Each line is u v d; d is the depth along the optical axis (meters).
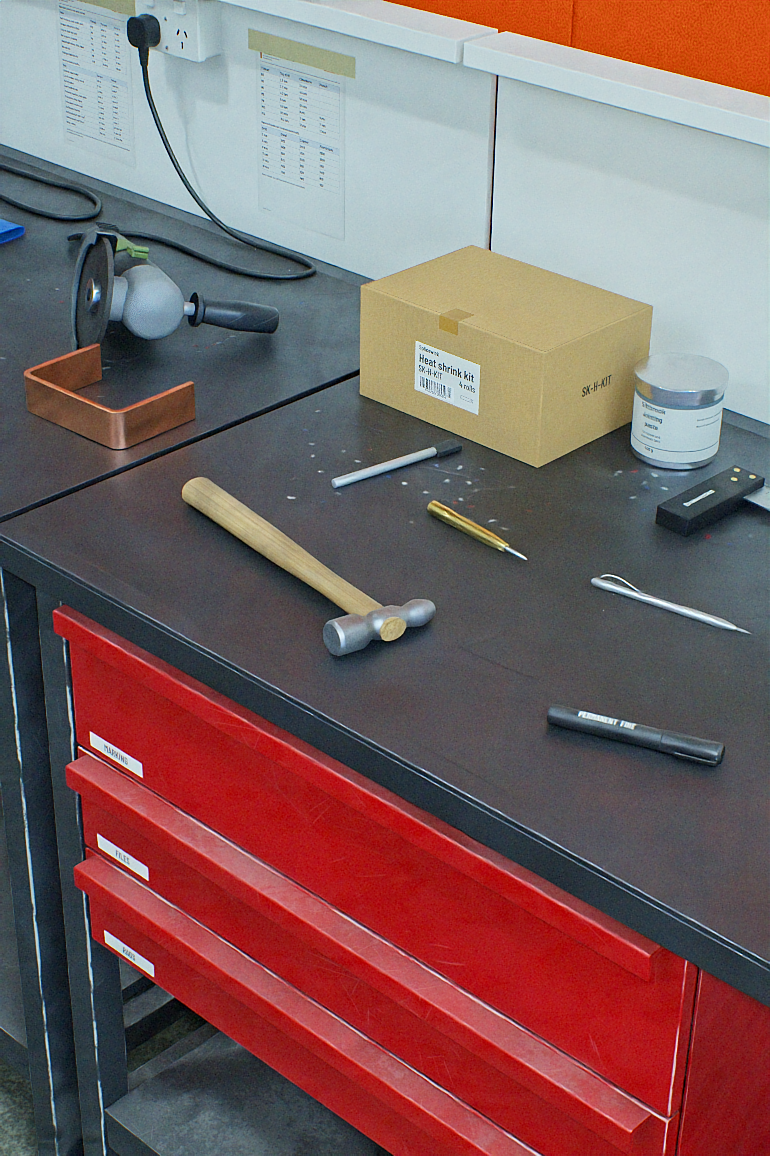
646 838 1.403
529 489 1.868
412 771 1.481
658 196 1.994
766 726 1.528
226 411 2.008
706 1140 1.533
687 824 1.418
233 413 2.004
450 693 1.562
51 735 1.904
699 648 1.626
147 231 2.459
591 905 1.393
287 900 1.690
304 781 1.640
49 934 2.094
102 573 1.718
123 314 2.087
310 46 2.261
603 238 2.063
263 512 1.820
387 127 2.224
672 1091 1.456
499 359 1.890
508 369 1.886
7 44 2.662
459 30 2.064
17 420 1.982
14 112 2.706
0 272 2.331
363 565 1.737
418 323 1.950
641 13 2.235
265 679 1.575
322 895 1.681
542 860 1.413
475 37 2.051
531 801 1.439
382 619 1.613
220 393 2.045
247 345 2.154
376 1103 1.739
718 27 2.171
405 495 1.854
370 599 1.644
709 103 1.849
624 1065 1.481
